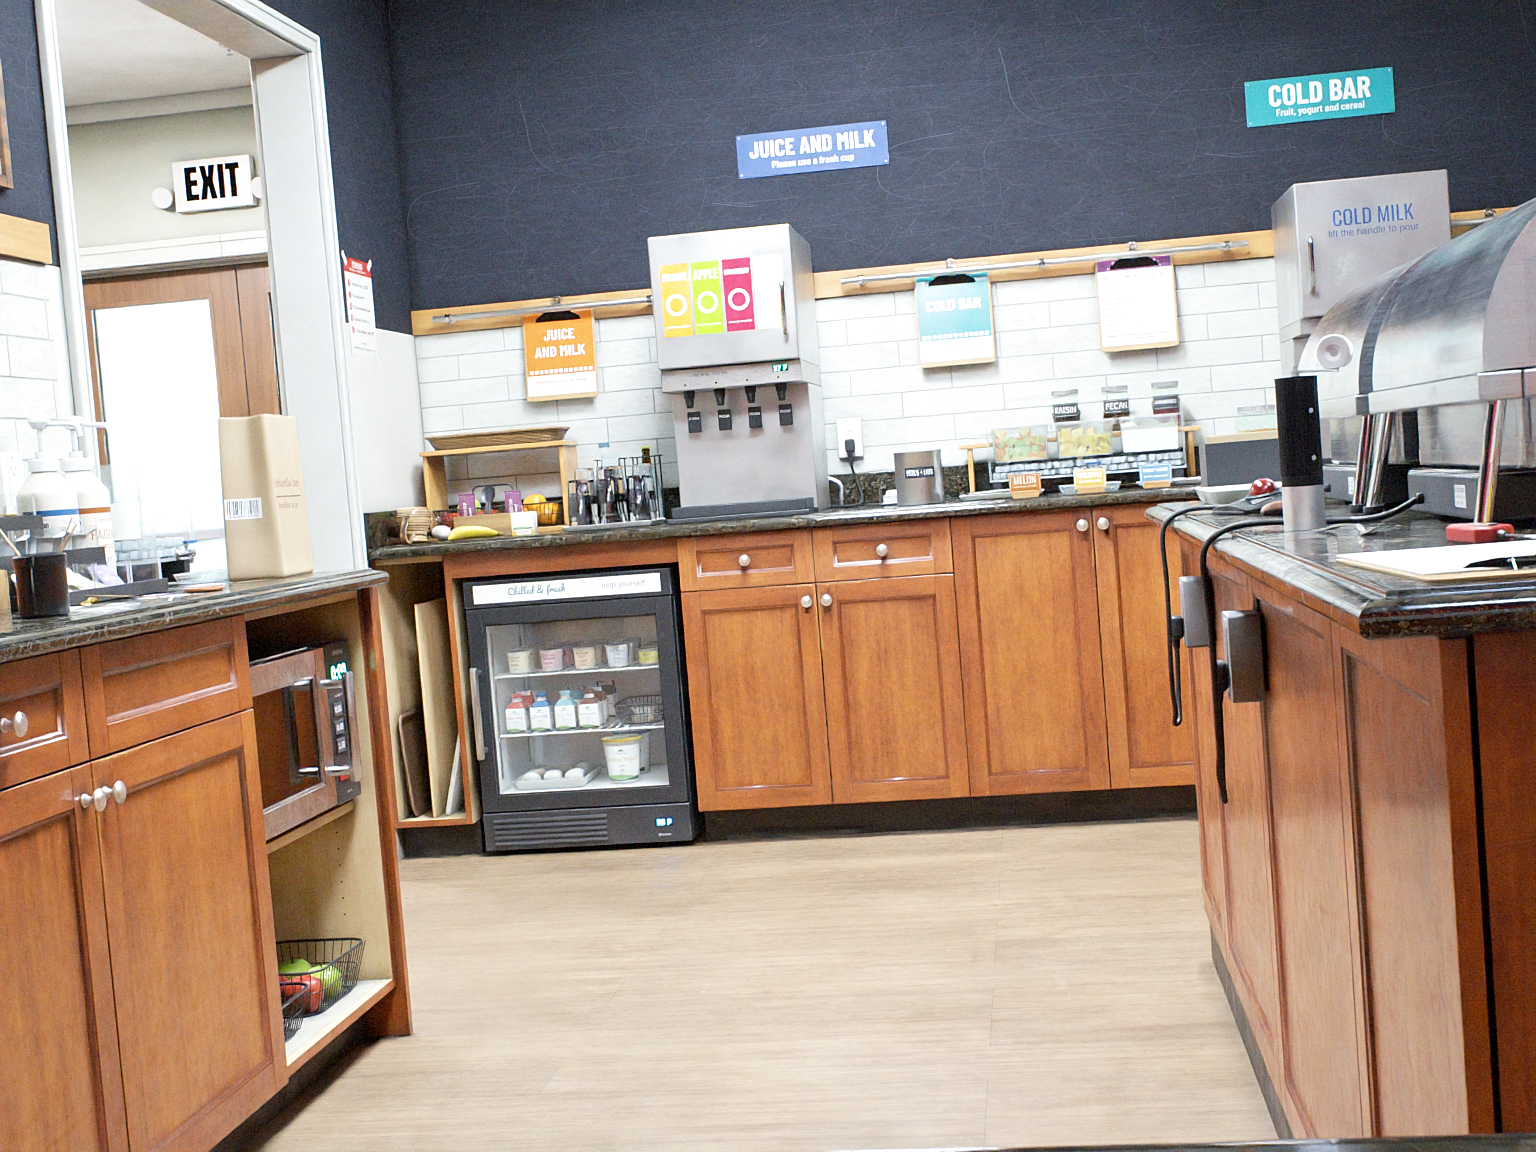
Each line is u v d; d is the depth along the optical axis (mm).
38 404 3586
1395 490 2634
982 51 5587
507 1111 3125
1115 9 5527
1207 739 3423
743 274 5156
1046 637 5065
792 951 4021
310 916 3608
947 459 5672
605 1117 3057
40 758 2355
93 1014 2442
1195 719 3619
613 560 5227
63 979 2385
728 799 5206
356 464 5229
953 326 5609
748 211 5713
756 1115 3009
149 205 7643
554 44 5760
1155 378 5573
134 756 2598
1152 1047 3191
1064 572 5048
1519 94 5390
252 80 5161
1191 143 5523
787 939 4128
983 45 5586
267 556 3377
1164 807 5134
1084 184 5572
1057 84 5564
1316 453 2233
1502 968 1353
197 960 2759
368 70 5626
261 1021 2963
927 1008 3523
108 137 7648
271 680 3178
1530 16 5372
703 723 5202
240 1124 3049
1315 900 2143
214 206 7559
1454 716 1348
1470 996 1359
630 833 5276
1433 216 4944
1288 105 5475
